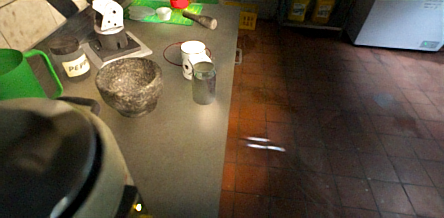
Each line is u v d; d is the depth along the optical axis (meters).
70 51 0.648
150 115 0.625
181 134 0.582
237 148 1.556
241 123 1.714
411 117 1.811
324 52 2.475
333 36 2.742
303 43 2.599
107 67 0.600
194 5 1.173
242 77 2.117
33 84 0.483
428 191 1.372
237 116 1.765
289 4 2.875
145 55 0.832
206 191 0.478
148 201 0.459
